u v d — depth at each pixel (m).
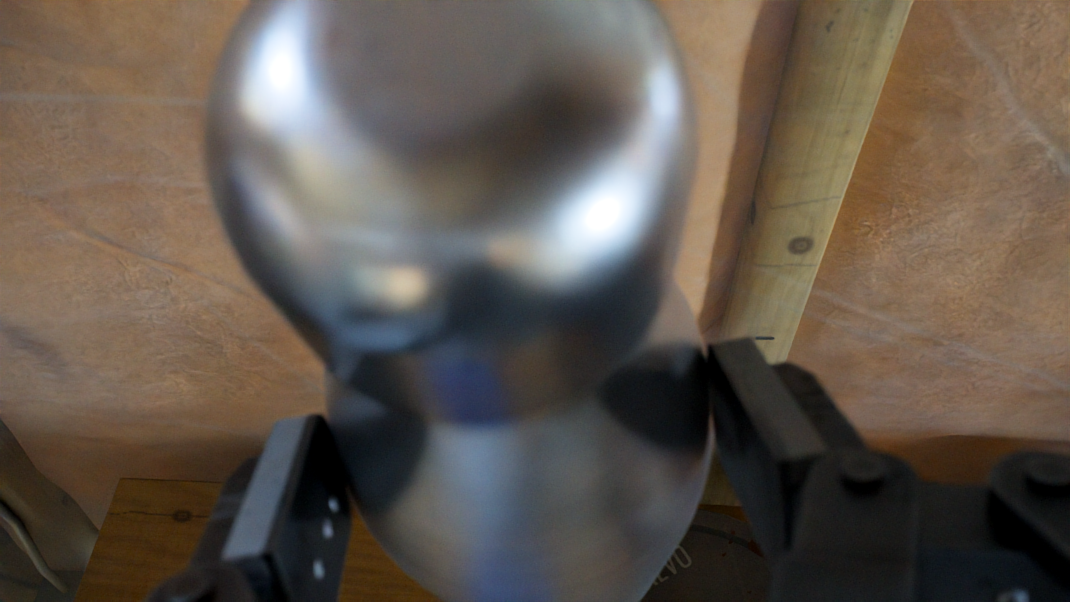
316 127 0.067
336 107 0.067
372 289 0.068
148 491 0.670
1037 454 0.103
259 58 0.071
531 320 0.070
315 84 0.068
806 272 0.504
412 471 0.115
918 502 0.098
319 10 0.071
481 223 0.066
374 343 0.072
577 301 0.071
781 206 0.465
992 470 0.101
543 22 0.069
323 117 0.067
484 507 0.118
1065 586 0.089
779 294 0.520
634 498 0.129
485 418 0.089
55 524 0.845
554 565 0.135
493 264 0.066
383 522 0.139
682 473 0.139
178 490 0.670
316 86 0.068
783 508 0.114
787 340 0.554
